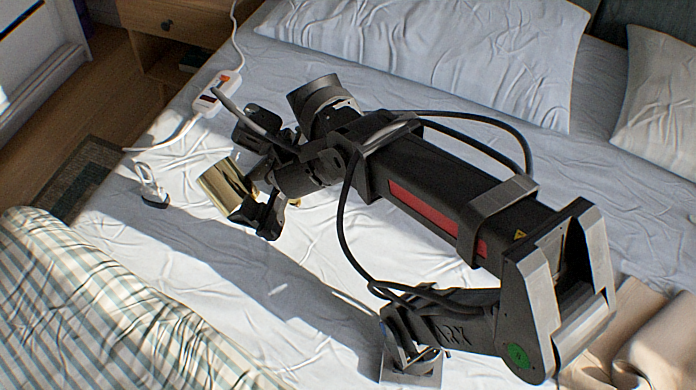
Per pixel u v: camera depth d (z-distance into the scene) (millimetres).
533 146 953
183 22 1353
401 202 460
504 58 937
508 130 499
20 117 1730
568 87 945
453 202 392
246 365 602
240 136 581
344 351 720
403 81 1053
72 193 1560
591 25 1261
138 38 1542
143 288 707
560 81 938
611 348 710
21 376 605
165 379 614
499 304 366
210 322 742
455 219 393
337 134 503
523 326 342
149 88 1859
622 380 651
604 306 359
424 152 455
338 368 705
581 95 1046
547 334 334
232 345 623
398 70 1007
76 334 640
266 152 594
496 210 368
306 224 848
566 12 1062
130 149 931
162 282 778
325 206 869
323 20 1018
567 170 920
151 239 823
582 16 1101
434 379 680
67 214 1512
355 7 1011
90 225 836
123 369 622
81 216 850
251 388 583
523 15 1002
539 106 914
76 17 1790
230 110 545
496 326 375
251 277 788
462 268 800
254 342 726
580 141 965
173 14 1344
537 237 334
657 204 878
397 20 984
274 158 635
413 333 590
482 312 393
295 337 732
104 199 869
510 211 368
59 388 604
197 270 793
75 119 1766
